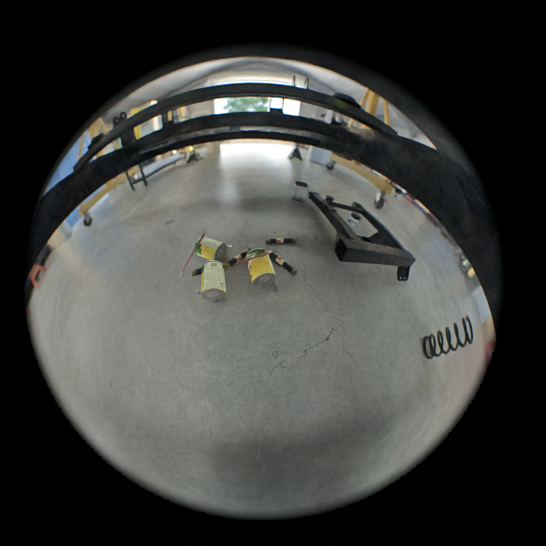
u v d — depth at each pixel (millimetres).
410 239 811
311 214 736
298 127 477
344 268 526
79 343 222
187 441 175
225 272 482
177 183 1064
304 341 369
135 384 237
